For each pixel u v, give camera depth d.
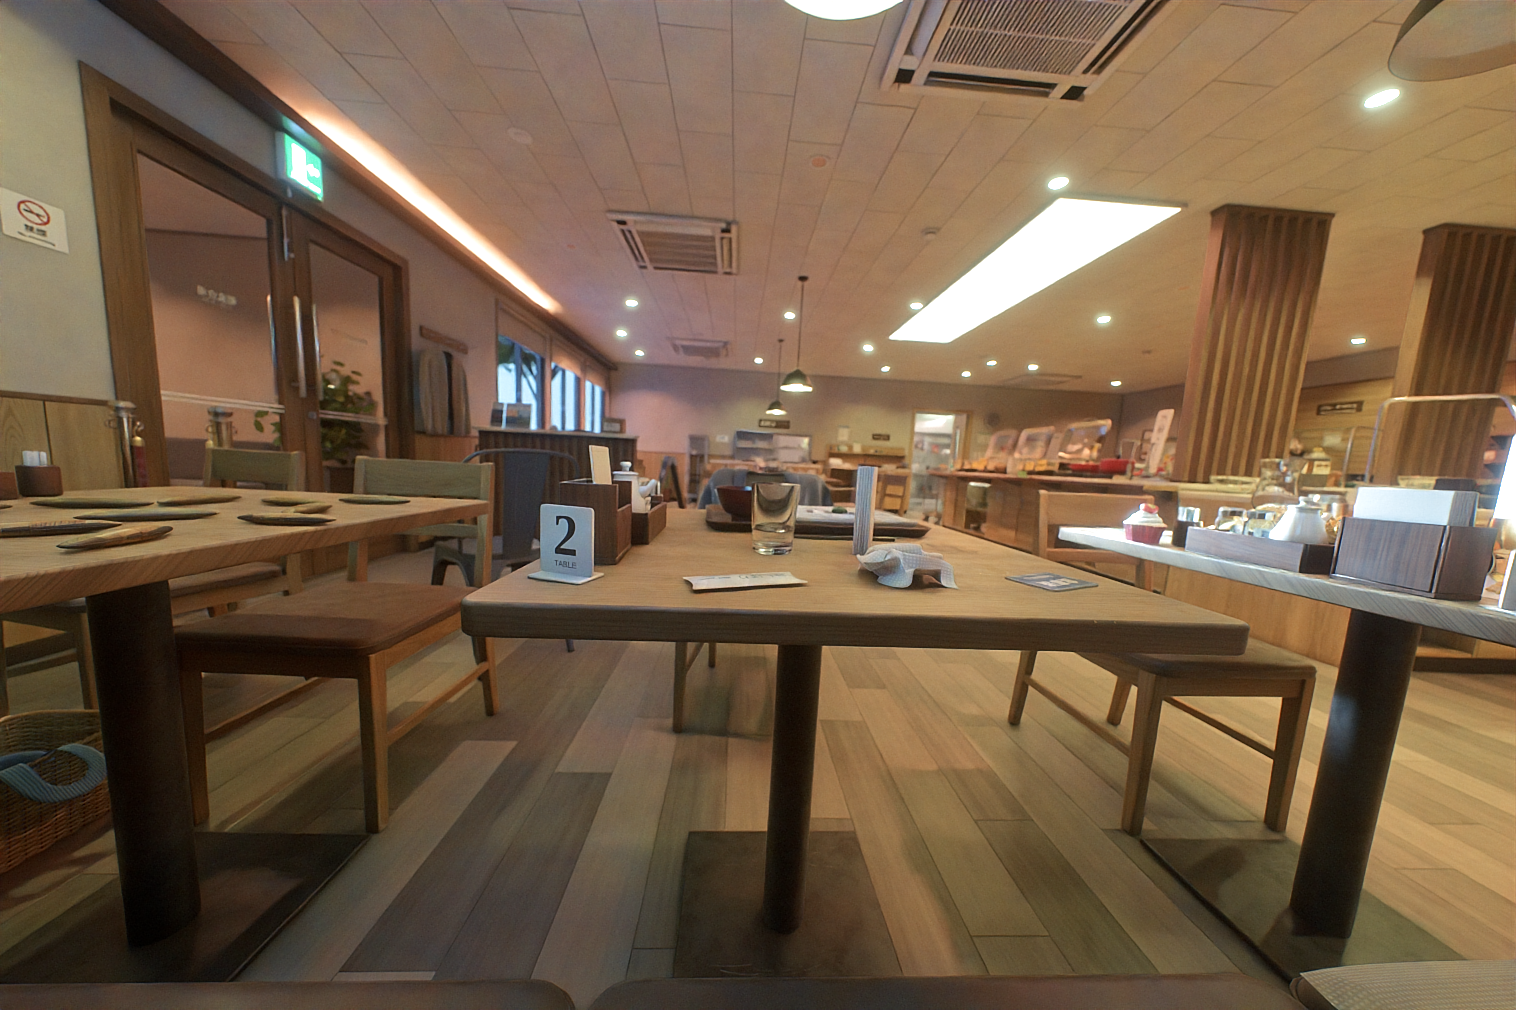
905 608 0.401
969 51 1.852
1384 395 5.426
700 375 8.681
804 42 1.889
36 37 1.569
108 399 1.789
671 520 0.888
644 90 2.180
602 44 1.947
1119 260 3.612
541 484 1.787
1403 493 0.581
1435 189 2.587
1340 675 0.840
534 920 0.814
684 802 1.113
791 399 8.817
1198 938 0.844
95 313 1.742
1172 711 1.683
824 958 0.760
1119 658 1.138
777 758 0.772
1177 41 1.802
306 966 0.725
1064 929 0.848
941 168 2.628
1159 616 0.417
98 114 1.718
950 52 1.861
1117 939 0.835
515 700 1.526
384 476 1.349
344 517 0.725
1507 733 1.650
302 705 1.434
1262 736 1.545
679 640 0.374
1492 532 0.540
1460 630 0.508
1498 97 1.977
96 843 0.920
